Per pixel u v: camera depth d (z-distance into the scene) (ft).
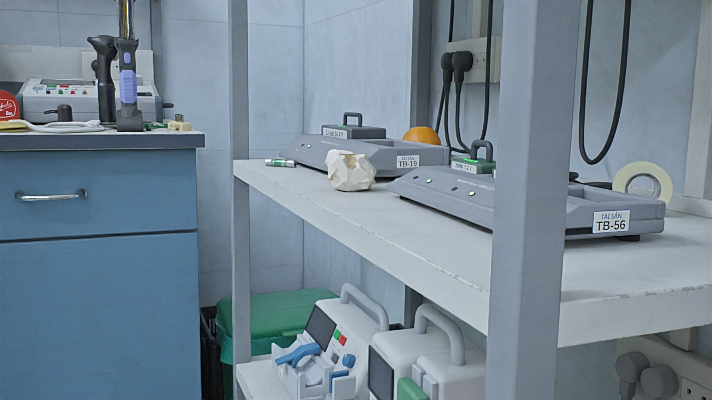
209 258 6.874
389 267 1.710
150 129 4.306
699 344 2.371
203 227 6.801
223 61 6.619
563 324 1.216
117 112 4.255
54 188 4.092
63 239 4.174
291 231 7.167
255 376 3.821
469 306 1.332
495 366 1.243
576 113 2.941
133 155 4.236
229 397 5.311
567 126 1.146
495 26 3.519
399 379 2.347
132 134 4.070
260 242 7.055
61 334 4.240
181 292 4.489
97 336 4.326
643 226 1.701
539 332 1.193
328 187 2.696
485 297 1.273
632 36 2.611
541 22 1.093
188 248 4.461
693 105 2.298
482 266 1.461
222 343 5.039
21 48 5.709
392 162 2.867
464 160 2.404
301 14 6.841
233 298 3.962
